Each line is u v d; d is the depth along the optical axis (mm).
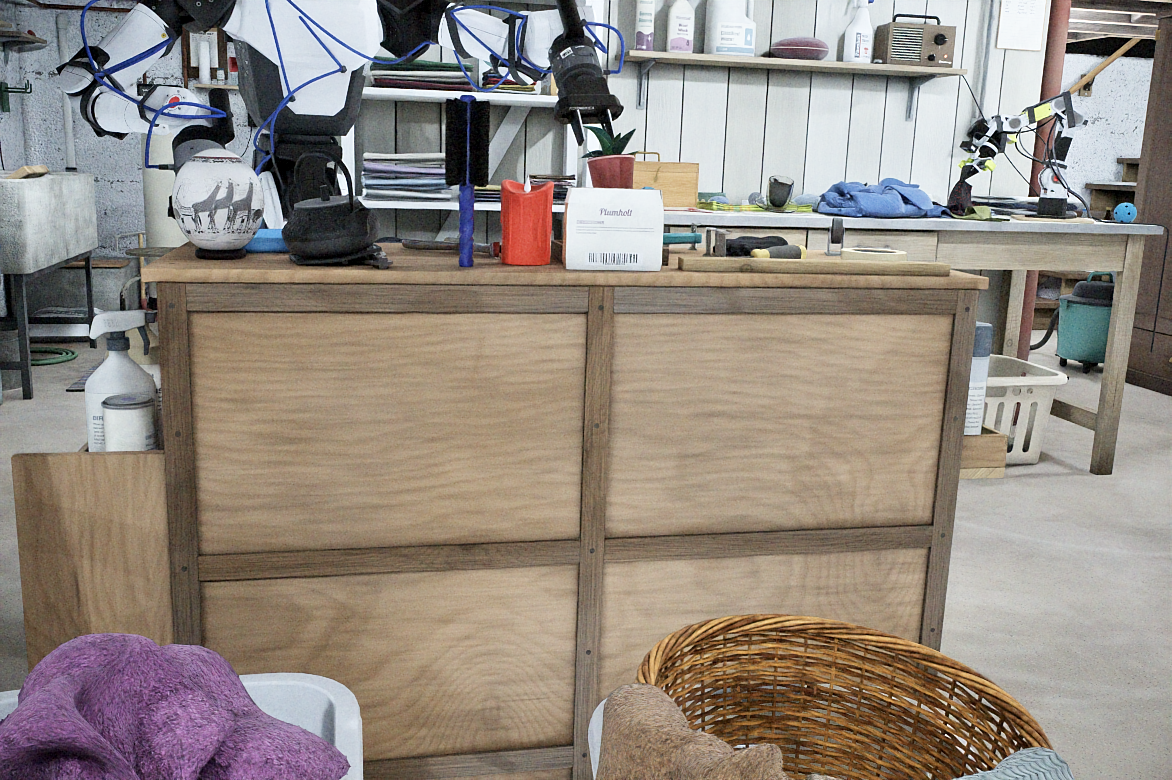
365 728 1680
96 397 1704
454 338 1580
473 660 1694
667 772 1015
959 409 1770
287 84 2132
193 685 1029
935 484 1799
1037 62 4167
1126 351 3678
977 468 1822
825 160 4072
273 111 2171
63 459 1501
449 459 1617
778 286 1668
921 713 1309
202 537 1564
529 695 1727
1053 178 3587
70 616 1549
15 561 2667
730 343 1671
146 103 1887
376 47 2224
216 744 970
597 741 1291
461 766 1720
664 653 1255
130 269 6310
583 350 1624
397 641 1661
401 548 1622
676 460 1694
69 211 4803
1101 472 3761
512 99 3378
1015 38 4120
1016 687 2194
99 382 1702
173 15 2051
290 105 2167
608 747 1068
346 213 1564
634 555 1704
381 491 1605
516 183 1713
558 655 1723
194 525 1550
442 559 1639
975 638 2417
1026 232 3511
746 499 1733
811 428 1731
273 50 2103
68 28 6370
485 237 3867
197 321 1499
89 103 1967
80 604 1548
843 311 1690
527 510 1660
